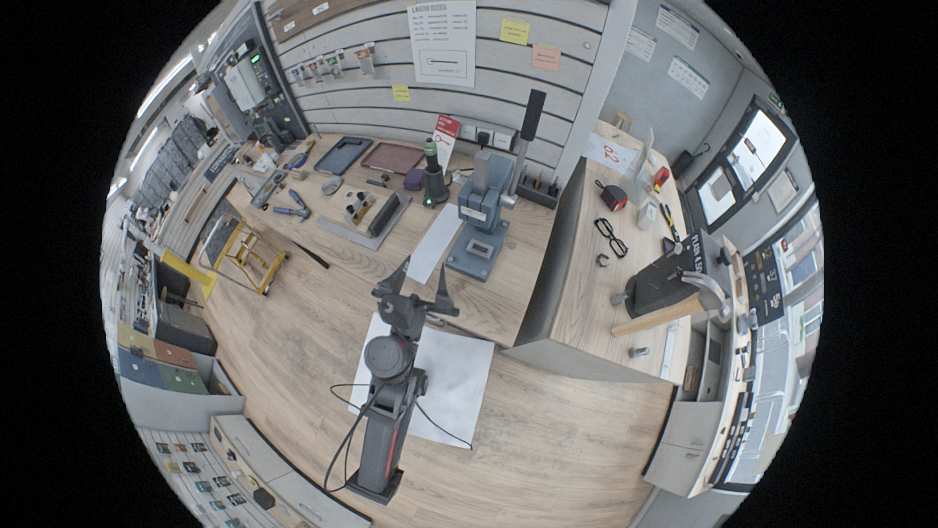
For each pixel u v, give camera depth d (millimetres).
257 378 1197
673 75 1030
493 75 474
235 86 456
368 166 784
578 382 1245
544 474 1002
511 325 563
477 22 326
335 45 438
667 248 574
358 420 230
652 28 655
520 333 882
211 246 955
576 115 482
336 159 824
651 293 422
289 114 802
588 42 270
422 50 446
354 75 577
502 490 970
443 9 300
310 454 1010
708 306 204
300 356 1302
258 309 1425
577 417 1152
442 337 626
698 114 1186
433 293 597
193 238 1631
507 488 975
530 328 746
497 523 843
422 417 537
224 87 491
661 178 650
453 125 630
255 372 1214
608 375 669
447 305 376
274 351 1300
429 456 1081
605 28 210
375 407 316
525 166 612
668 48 752
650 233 606
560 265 680
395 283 404
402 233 668
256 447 781
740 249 903
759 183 539
